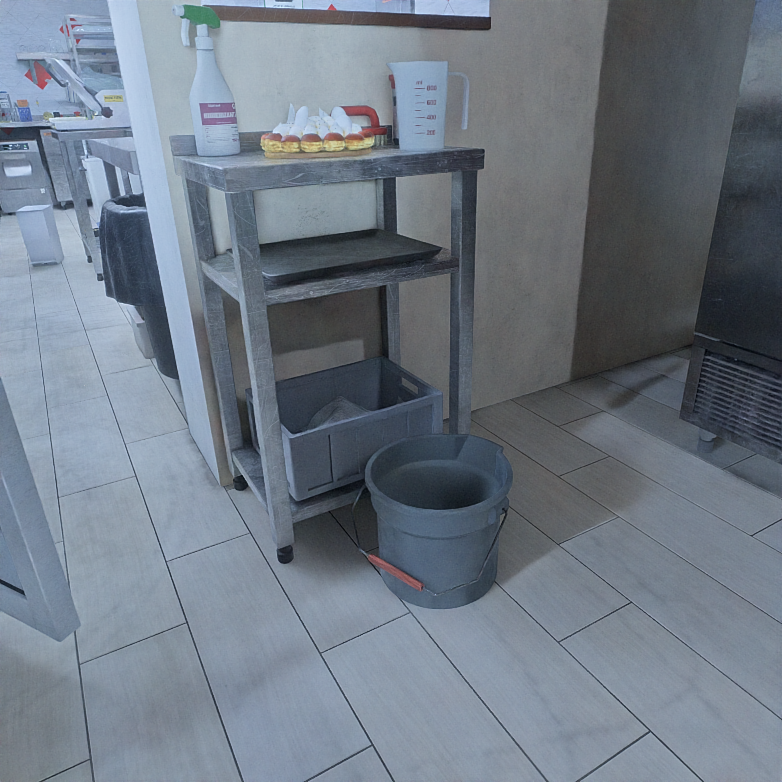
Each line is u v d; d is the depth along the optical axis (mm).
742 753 961
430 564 1196
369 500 1605
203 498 1635
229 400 1546
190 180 1321
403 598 1264
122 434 1974
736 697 1051
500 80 1671
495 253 1872
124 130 3504
